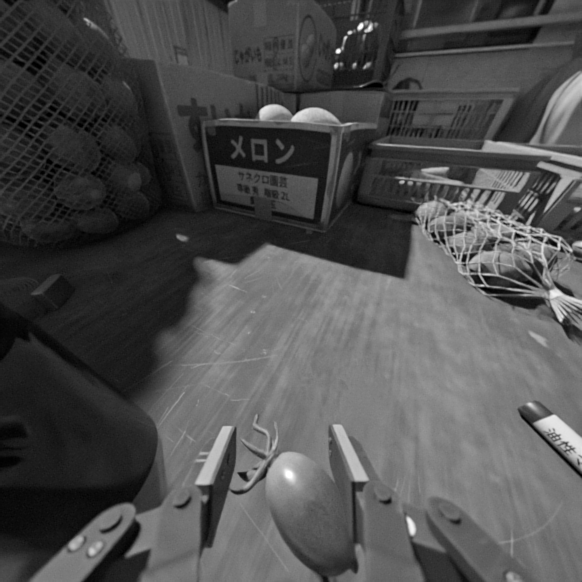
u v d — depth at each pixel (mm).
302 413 170
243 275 317
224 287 294
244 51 716
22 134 243
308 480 87
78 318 242
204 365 200
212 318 248
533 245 310
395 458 148
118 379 188
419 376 197
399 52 1083
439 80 1079
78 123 335
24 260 334
